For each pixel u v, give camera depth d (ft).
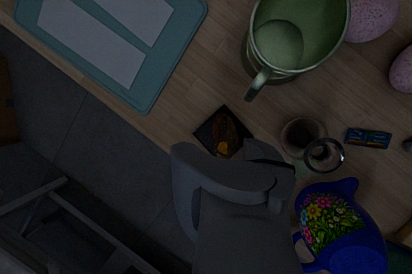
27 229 5.063
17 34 1.227
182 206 0.607
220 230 0.377
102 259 5.681
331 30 0.655
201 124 1.173
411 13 0.883
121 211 5.115
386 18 0.755
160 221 4.982
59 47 1.191
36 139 4.988
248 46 0.813
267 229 0.369
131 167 4.720
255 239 0.342
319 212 0.927
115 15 1.084
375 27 0.775
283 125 1.095
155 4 1.035
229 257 0.319
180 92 1.146
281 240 0.360
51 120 4.768
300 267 0.341
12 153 5.235
